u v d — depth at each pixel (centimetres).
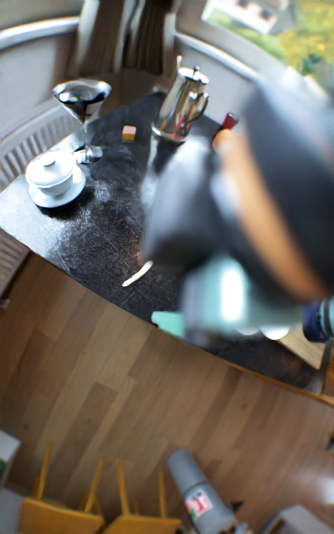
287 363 39.3
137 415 88.2
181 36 30.7
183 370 103.6
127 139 35.5
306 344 40.9
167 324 12.2
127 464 76.7
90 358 87.9
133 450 81.0
